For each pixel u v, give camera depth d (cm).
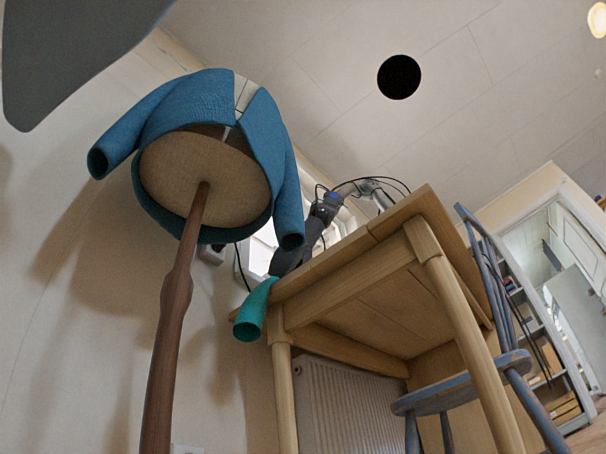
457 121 220.9
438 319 92.9
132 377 47.4
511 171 265.0
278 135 73.6
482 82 196.3
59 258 46.5
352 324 85.4
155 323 59.0
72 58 36.3
